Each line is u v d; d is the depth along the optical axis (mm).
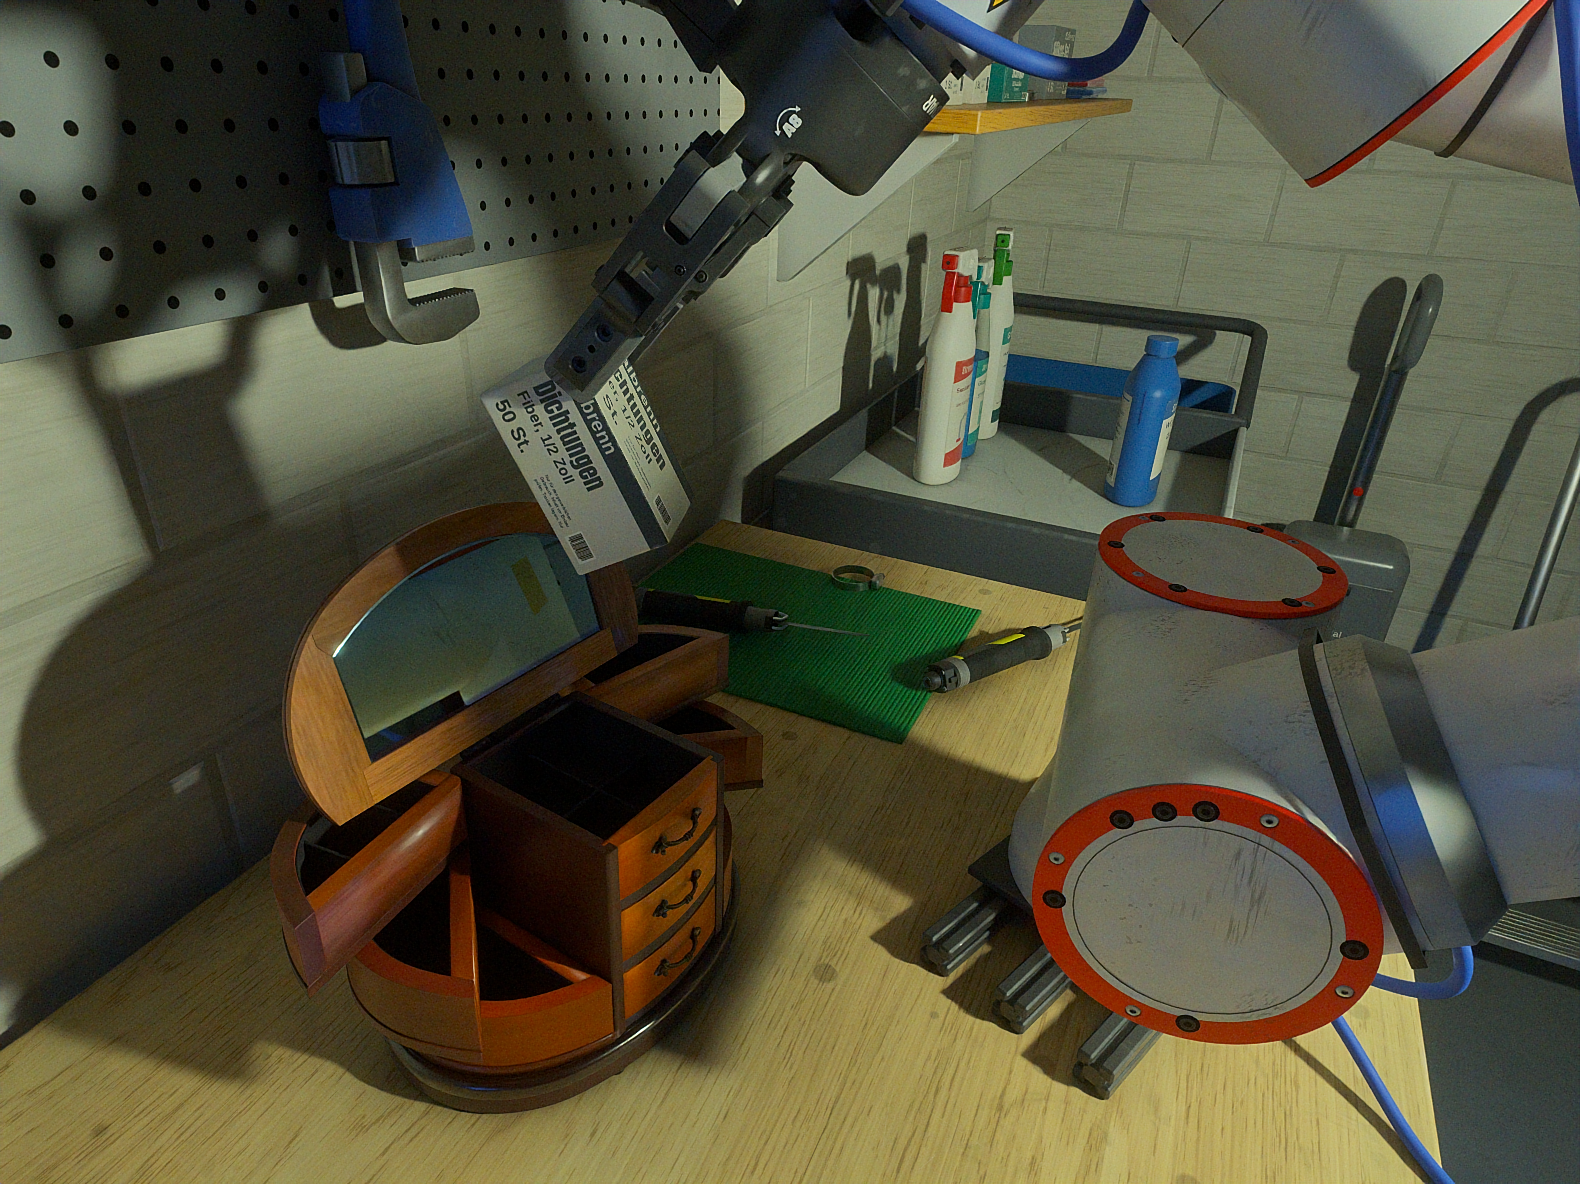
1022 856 584
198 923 576
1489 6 281
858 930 590
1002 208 1941
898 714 784
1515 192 1618
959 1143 476
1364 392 1814
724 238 334
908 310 1630
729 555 1027
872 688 815
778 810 681
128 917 571
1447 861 329
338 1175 452
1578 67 351
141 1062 499
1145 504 1252
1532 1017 1682
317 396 605
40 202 431
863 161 348
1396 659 363
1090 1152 476
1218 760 357
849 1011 539
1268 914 354
